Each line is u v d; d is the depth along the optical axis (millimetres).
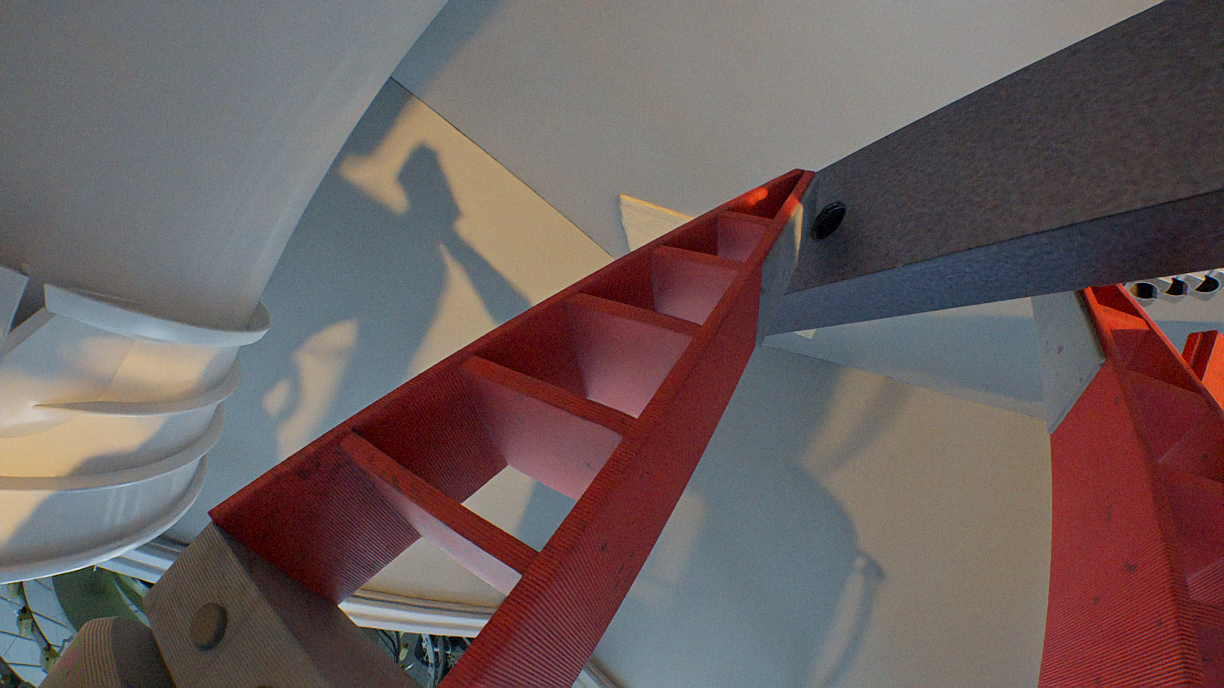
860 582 526
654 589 714
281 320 461
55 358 77
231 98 106
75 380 86
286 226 177
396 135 495
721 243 79
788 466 666
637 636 692
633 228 584
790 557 602
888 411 599
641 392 65
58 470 86
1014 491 445
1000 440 481
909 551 503
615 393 69
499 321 647
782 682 524
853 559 545
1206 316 177
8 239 61
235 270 147
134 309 102
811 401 686
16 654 1492
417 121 507
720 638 609
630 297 70
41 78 56
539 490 759
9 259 62
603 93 352
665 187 457
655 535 54
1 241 59
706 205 451
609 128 400
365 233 503
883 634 476
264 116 123
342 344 514
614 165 462
